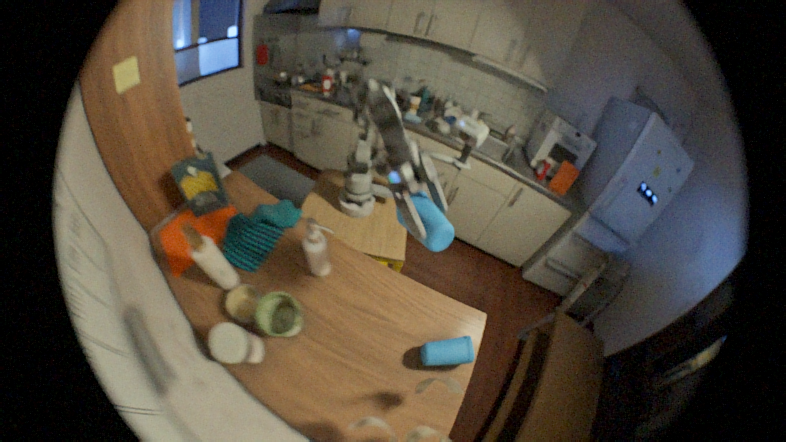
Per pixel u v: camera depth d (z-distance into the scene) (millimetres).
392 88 330
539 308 1424
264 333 318
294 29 1658
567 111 1233
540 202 1218
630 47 586
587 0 577
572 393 551
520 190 1245
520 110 1438
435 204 352
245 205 533
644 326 657
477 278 1561
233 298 335
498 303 1418
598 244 1071
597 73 911
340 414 245
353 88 368
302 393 257
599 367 640
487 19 899
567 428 396
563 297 1537
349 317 399
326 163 1892
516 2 738
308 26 1642
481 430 704
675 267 559
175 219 402
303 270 449
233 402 156
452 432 700
